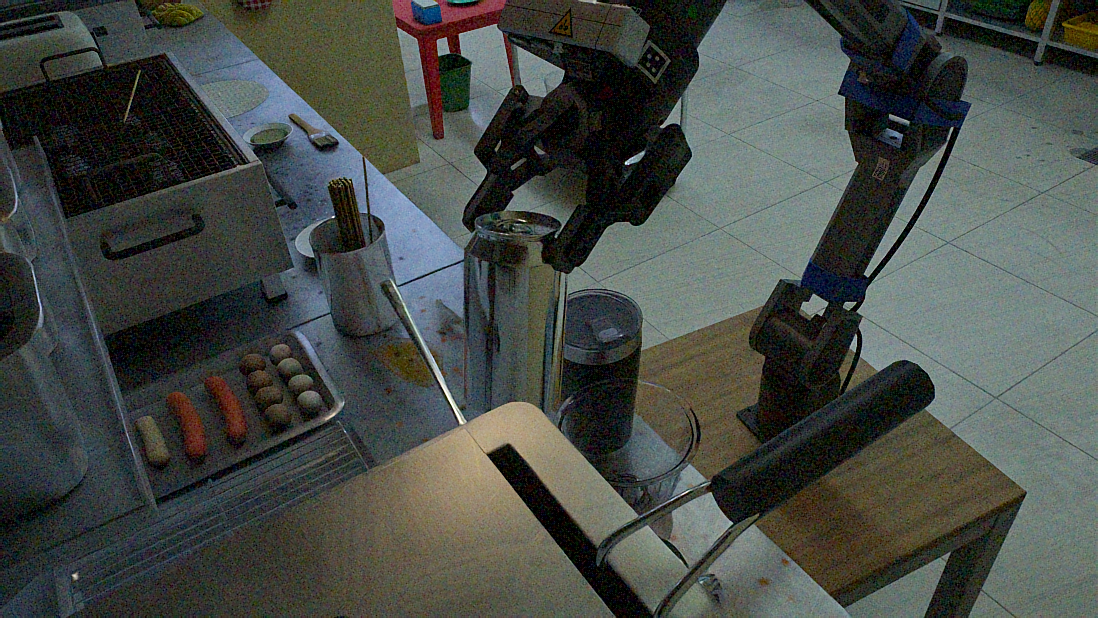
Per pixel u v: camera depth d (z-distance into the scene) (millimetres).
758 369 1010
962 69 695
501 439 390
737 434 926
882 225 787
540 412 403
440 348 968
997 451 1879
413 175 3129
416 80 3895
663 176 470
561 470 372
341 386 925
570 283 2503
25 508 398
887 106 711
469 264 482
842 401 346
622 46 433
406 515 353
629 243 2661
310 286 1087
